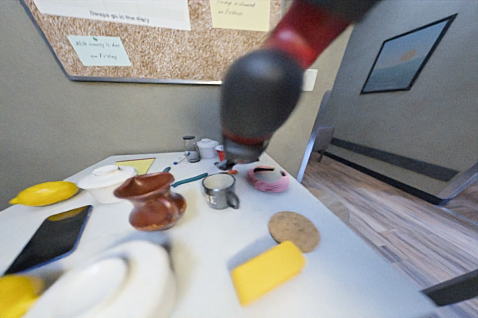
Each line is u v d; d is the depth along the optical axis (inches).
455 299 12.27
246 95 4.69
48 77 18.89
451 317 21.46
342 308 6.62
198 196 14.66
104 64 18.63
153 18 17.17
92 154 25.68
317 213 12.43
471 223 38.68
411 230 36.42
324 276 7.85
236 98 4.94
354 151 70.26
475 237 34.56
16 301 5.62
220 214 12.26
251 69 4.21
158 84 21.68
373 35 57.68
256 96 4.62
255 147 7.98
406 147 51.32
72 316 4.09
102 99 21.38
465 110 38.51
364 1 5.12
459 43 38.33
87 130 23.34
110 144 25.30
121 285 4.93
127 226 11.01
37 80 18.84
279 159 35.23
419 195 49.17
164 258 6.29
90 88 20.38
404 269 27.73
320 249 9.32
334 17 5.71
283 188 14.98
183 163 22.90
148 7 16.60
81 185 11.94
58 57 17.49
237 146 7.84
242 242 9.77
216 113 25.86
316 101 28.36
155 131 25.55
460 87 38.90
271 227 10.77
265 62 4.11
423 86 45.64
